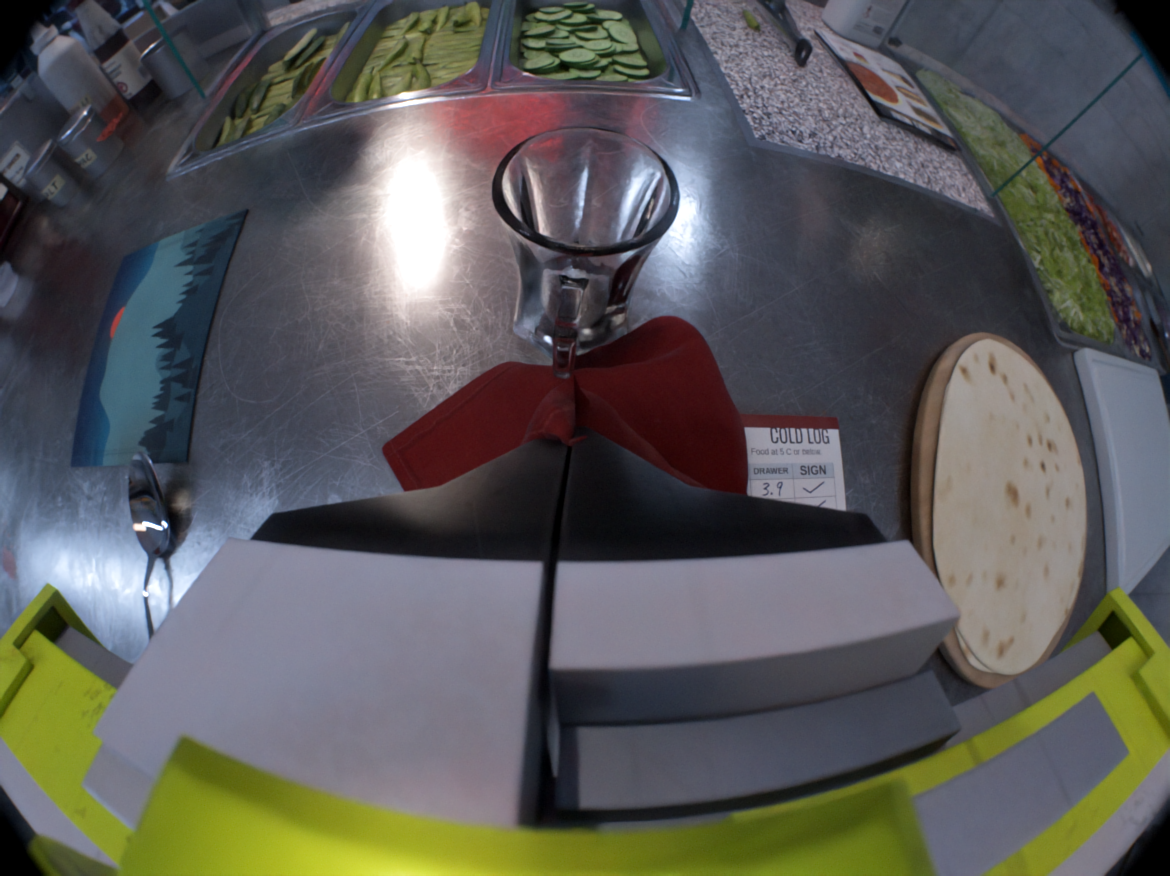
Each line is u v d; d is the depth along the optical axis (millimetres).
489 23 306
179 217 237
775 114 295
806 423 221
